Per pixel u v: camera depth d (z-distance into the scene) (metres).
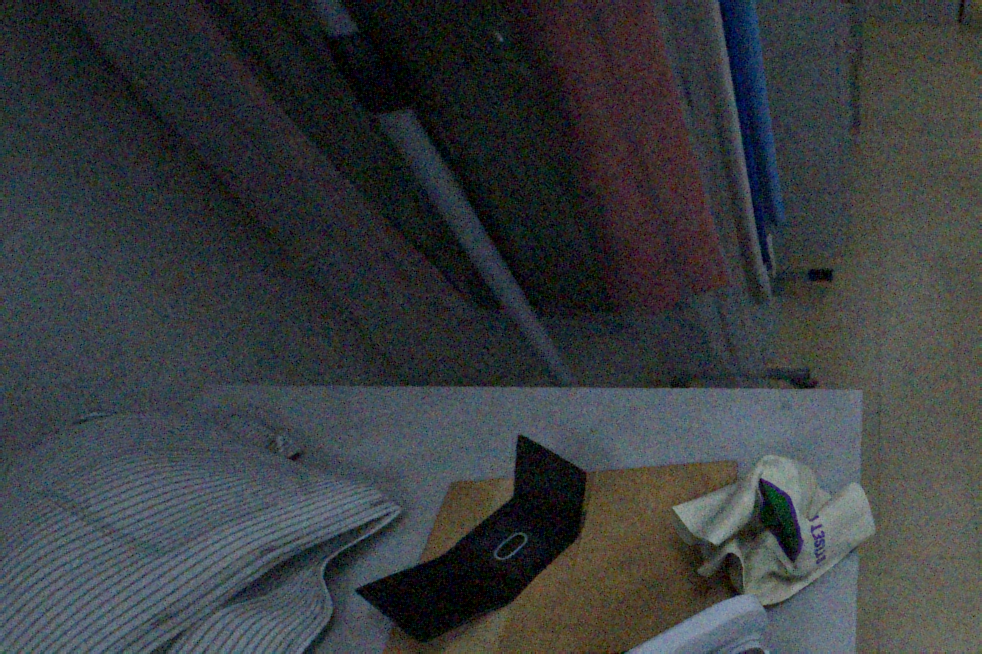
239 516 0.444
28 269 0.504
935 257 2.394
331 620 0.469
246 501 0.456
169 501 0.436
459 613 0.447
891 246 2.441
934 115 3.220
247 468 0.489
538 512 0.521
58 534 0.396
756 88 0.842
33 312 0.508
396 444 0.580
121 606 0.394
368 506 0.499
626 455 0.573
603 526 0.519
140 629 0.396
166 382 0.603
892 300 2.221
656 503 0.534
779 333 2.102
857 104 3.042
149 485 0.435
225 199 0.657
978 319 2.154
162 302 0.599
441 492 0.545
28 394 0.505
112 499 0.419
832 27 1.745
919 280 2.298
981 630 1.431
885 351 2.046
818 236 2.323
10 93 0.493
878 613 1.457
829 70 1.839
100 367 0.552
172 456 0.461
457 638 0.456
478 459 0.569
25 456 0.446
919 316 2.163
